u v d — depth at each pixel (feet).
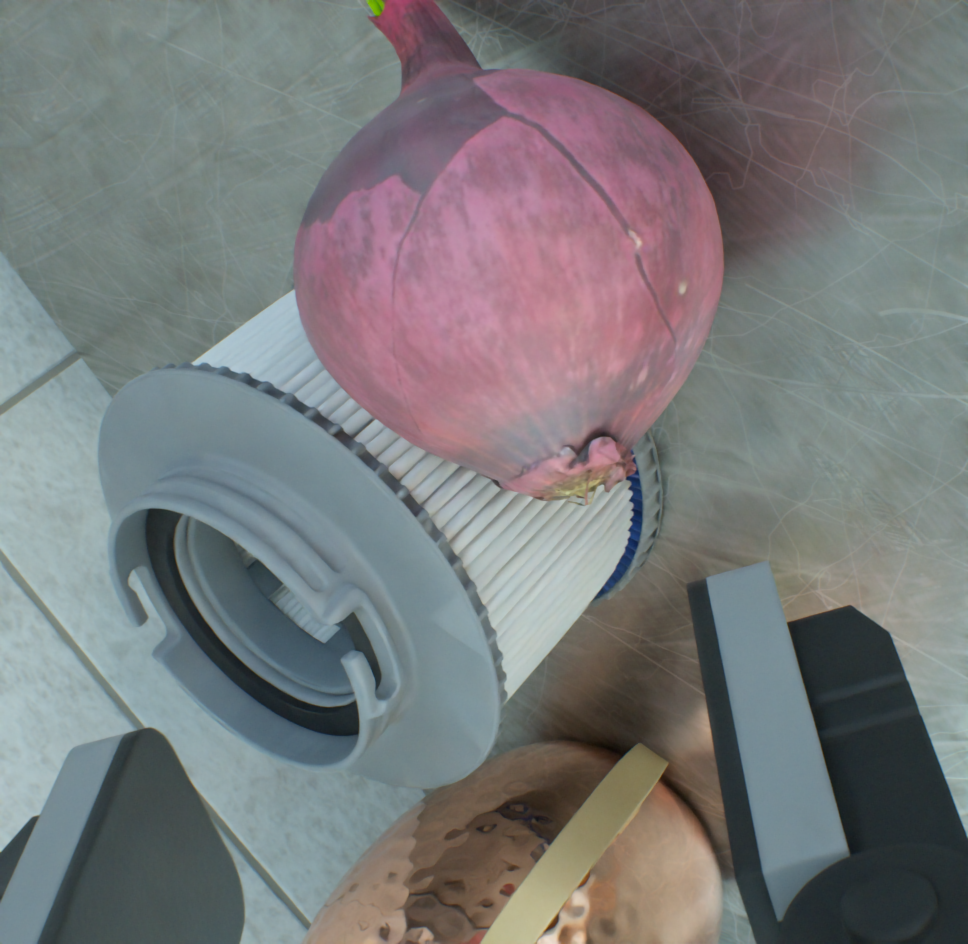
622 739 1.247
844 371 0.886
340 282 0.738
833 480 0.942
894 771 0.297
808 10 0.758
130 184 1.196
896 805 0.288
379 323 0.731
